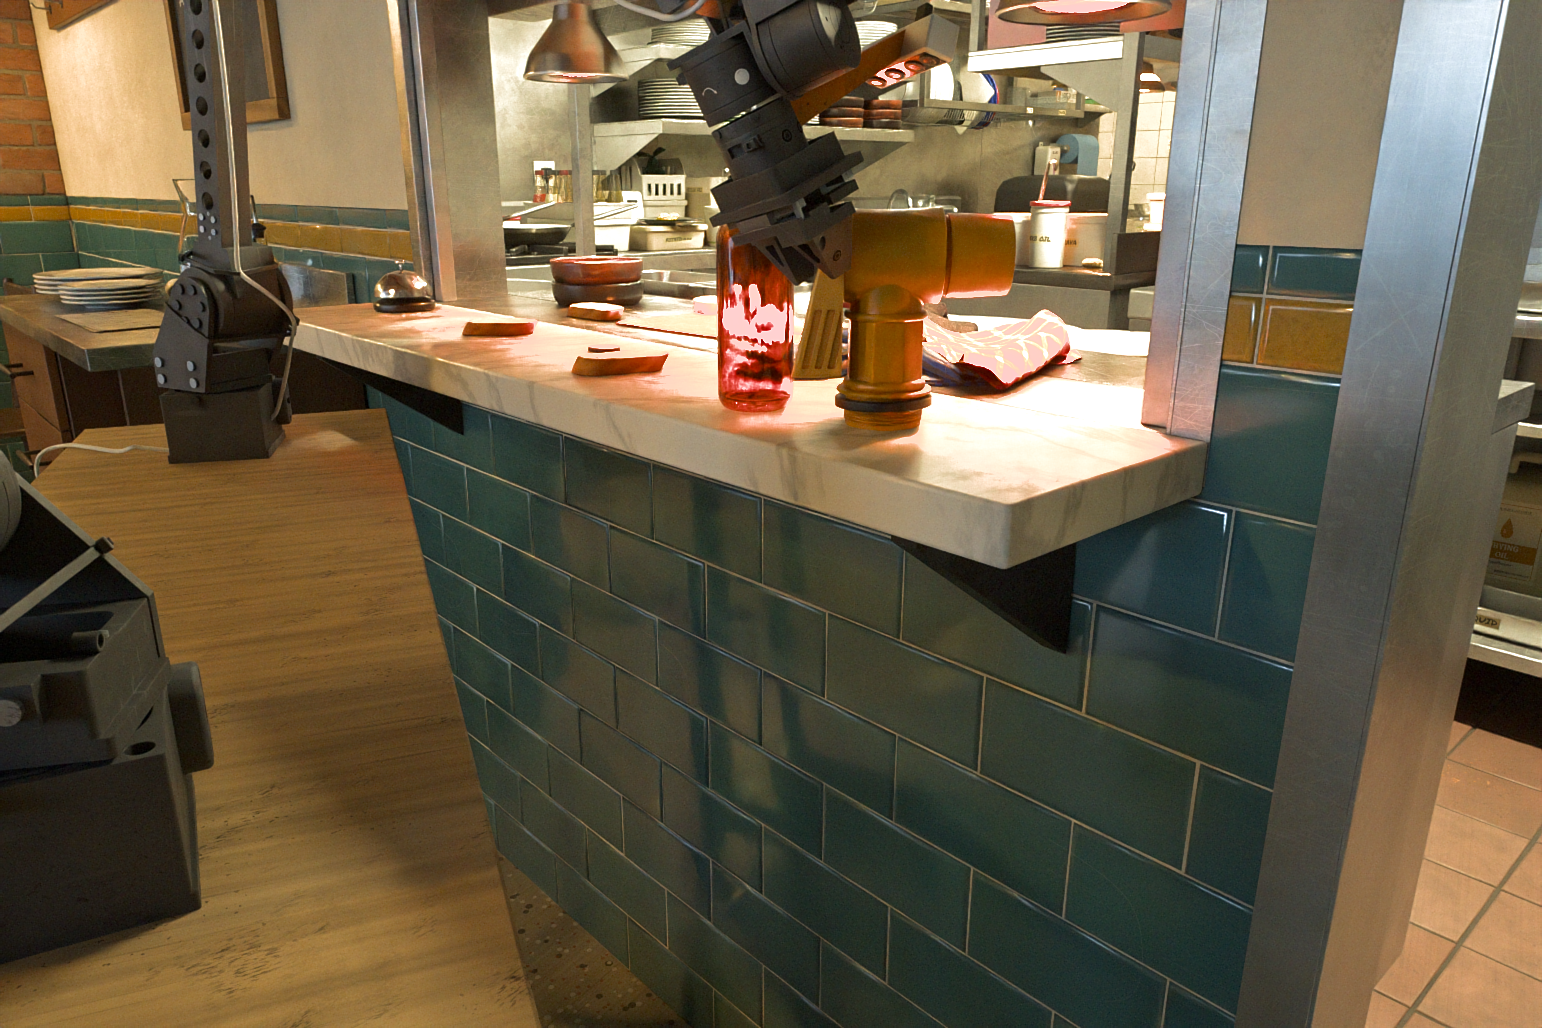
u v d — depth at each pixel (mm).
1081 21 999
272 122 1992
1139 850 875
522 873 1837
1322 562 714
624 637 1418
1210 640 791
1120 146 2600
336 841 436
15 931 367
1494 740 2274
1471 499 753
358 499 906
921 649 1015
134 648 401
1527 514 2459
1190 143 736
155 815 379
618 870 1566
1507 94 610
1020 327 1174
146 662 412
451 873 416
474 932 383
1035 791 943
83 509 879
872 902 1144
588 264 1539
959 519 633
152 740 383
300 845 433
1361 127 645
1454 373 662
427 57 1544
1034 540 630
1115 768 875
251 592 701
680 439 827
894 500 670
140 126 2675
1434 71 611
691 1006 1485
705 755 1329
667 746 1391
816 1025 1269
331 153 1816
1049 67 2712
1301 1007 791
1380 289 654
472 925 386
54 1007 348
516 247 2589
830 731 1137
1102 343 1315
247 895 403
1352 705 718
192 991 355
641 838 1494
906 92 4484
